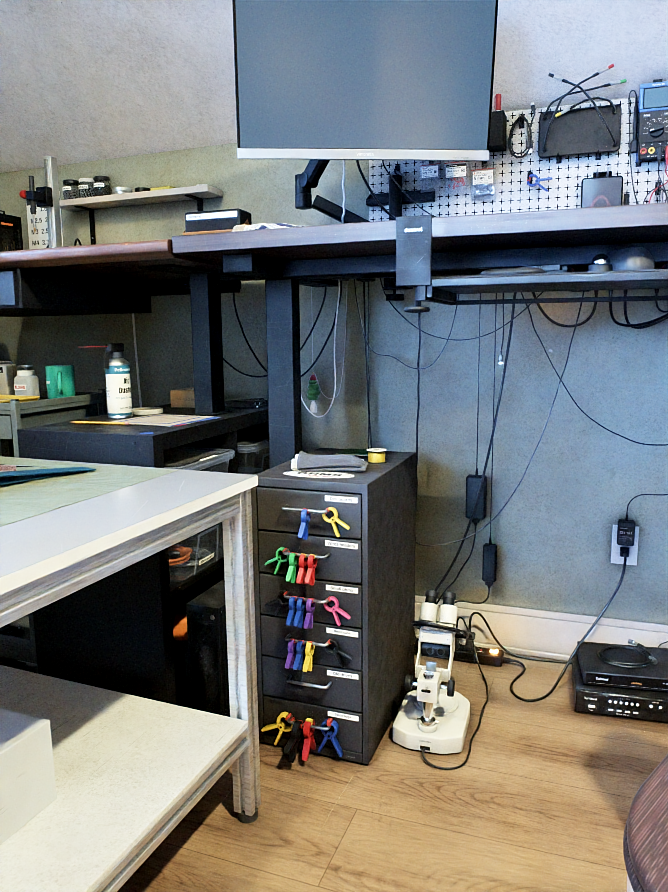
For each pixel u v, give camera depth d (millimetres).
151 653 1632
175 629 1885
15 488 1234
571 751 1642
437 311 2100
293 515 1562
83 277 1938
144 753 1261
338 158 1676
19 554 857
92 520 1015
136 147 2353
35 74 2213
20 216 2591
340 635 1567
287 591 1589
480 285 1307
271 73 1606
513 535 2123
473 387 2097
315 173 1909
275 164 2209
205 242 1503
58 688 1499
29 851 1016
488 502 2135
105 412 2108
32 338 2657
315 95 1628
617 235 1314
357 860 1307
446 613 1736
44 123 2361
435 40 1608
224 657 1680
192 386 2440
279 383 1805
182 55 2043
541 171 1918
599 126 1834
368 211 2127
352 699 1581
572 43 1761
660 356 1904
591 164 1871
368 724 1578
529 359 2028
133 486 1244
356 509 1506
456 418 2130
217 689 1694
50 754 1117
